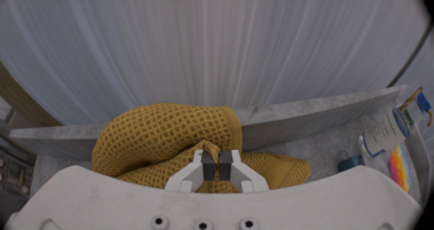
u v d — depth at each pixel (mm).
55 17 105
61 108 279
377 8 116
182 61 251
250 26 206
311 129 173
